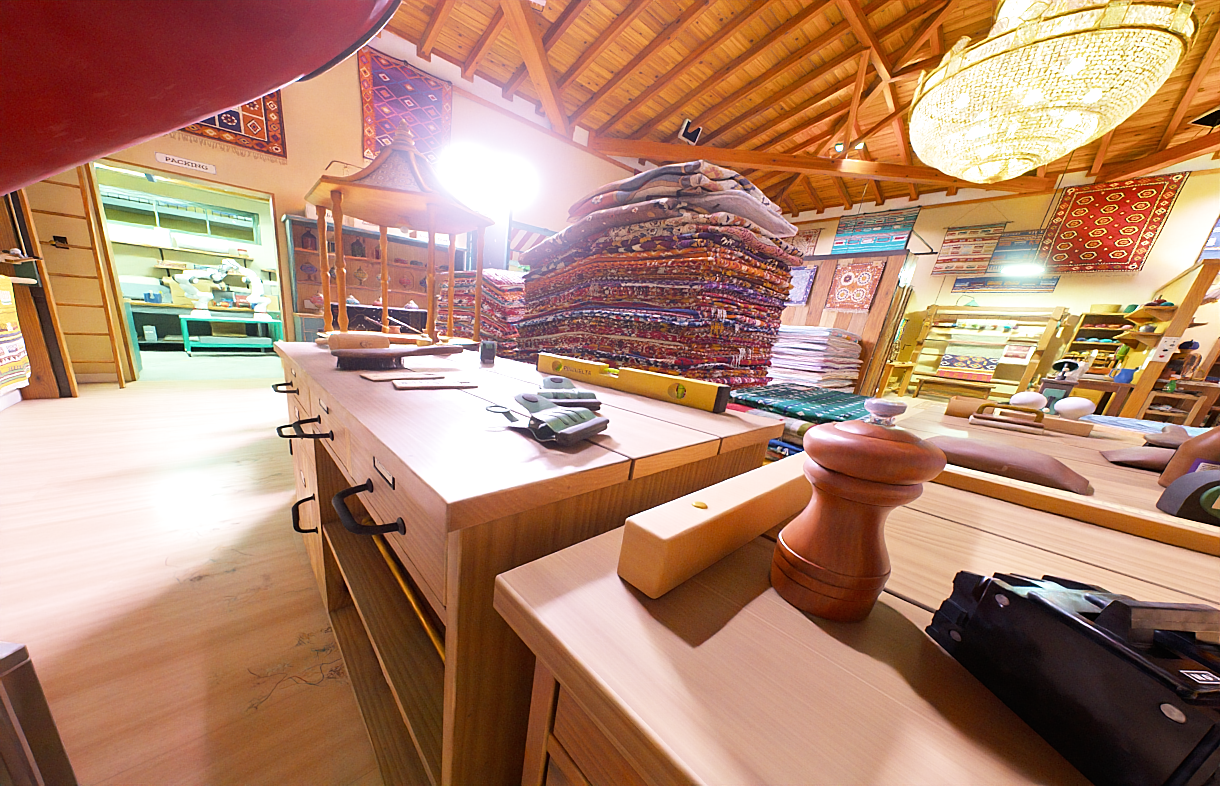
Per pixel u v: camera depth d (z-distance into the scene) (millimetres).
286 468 1846
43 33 174
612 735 156
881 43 4301
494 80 4391
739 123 5305
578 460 327
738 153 5444
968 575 186
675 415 529
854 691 165
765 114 5314
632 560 217
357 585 663
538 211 5218
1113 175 5122
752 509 260
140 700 754
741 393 1201
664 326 1376
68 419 2281
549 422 359
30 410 2387
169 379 3521
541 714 239
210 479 1677
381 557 742
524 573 225
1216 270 3495
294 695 787
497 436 375
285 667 845
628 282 1502
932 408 1099
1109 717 134
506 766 388
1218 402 4786
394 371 717
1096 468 604
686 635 188
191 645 880
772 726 147
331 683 817
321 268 1686
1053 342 5705
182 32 190
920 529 318
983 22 3959
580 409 415
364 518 841
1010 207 5876
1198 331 4843
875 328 4089
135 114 208
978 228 6120
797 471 318
